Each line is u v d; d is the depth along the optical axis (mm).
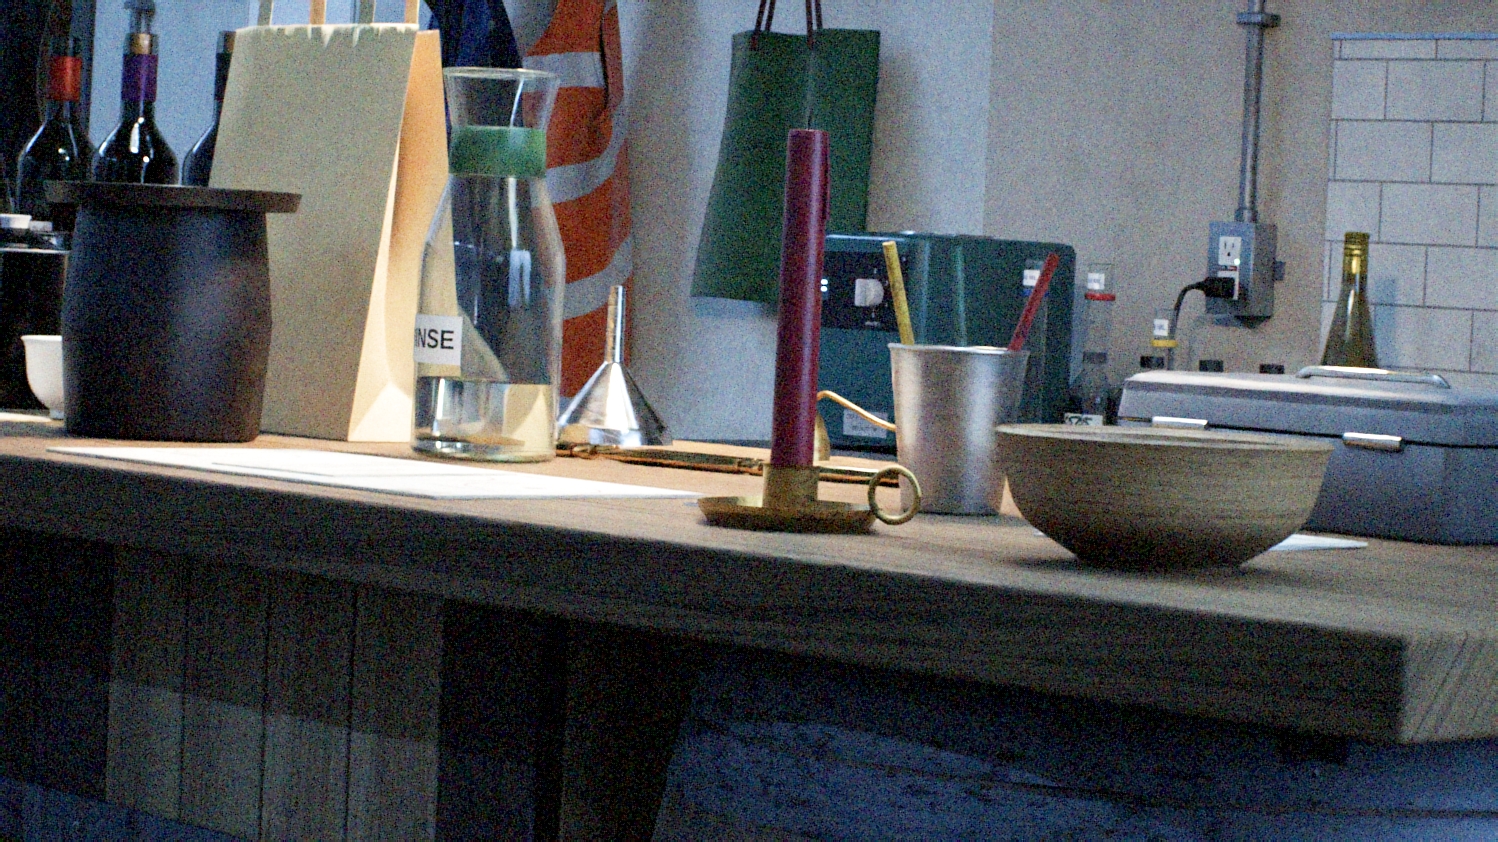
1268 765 1723
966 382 2111
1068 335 4857
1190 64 4946
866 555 1780
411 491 2043
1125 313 5023
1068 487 1745
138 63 3177
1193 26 4943
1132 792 1730
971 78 5232
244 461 2214
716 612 1787
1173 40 4967
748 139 5439
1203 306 4925
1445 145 4632
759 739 1871
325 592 2303
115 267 2459
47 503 2205
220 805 2380
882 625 1707
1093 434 1865
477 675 2196
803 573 1745
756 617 1767
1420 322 4657
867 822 1793
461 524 1925
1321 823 1716
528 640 2163
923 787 1778
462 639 2206
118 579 2466
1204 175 4927
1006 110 5183
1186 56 4951
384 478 2148
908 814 1780
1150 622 1593
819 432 2672
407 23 2669
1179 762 1728
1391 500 2098
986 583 1663
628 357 5708
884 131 5352
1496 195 4575
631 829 2210
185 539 2102
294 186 2674
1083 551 1776
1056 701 1754
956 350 2107
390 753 2254
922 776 1782
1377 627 1520
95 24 6810
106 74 6780
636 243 5729
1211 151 4918
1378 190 4707
